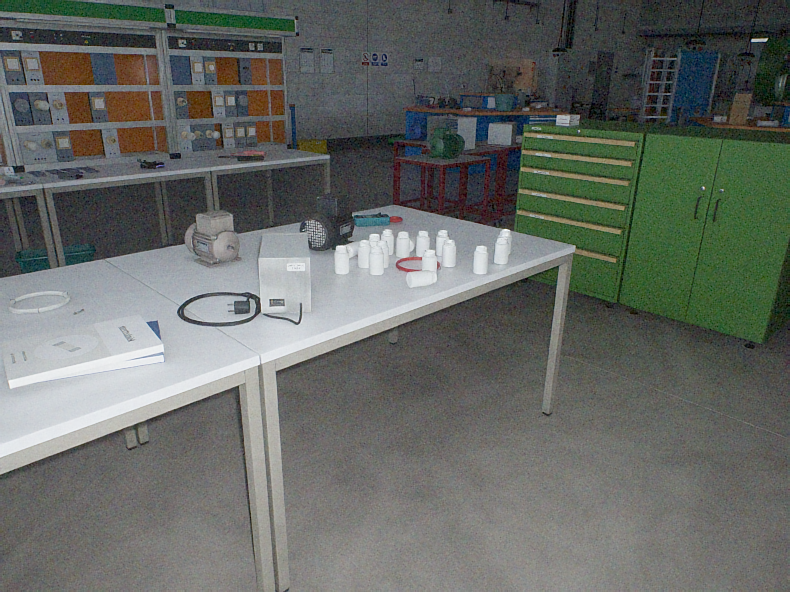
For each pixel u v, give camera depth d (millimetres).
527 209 3974
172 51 4167
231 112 4606
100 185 3564
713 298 3164
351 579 1674
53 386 1191
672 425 2437
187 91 4570
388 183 7843
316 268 1938
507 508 1957
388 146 11957
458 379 2787
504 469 2151
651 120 19912
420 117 5734
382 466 2160
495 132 5489
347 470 2135
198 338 1415
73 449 2236
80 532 1833
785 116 6745
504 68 13880
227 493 2011
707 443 2319
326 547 1786
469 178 8304
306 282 1529
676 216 3201
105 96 4178
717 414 2521
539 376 2824
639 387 2734
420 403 2578
